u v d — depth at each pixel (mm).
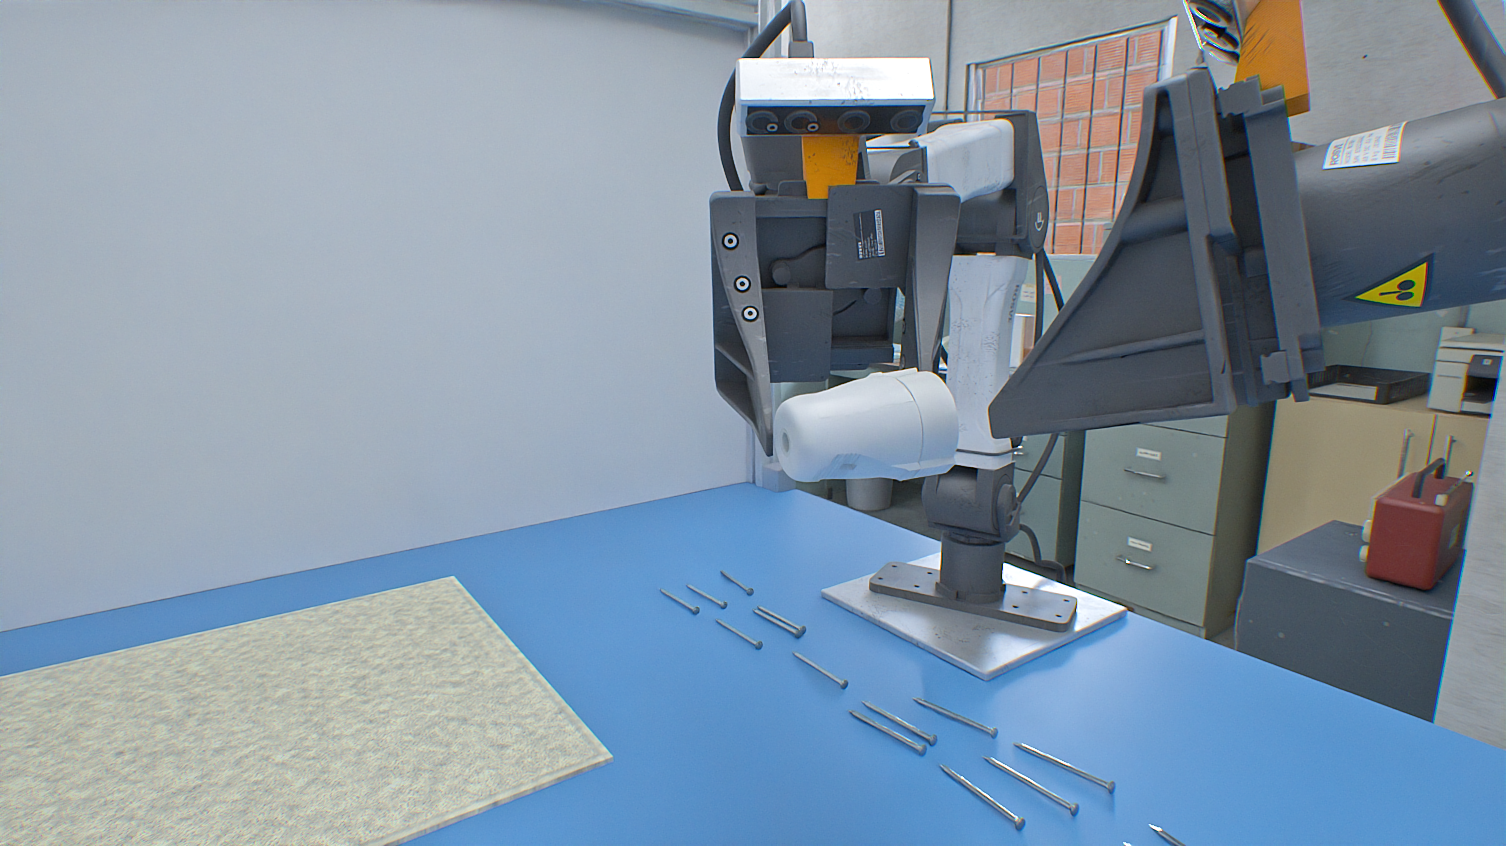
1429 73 2463
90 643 760
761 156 454
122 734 609
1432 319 2532
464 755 582
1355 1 2588
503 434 1043
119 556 829
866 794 545
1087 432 2848
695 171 1142
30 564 789
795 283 418
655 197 1113
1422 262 227
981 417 749
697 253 1166
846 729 619
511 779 555
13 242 743
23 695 663
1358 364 2705
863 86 367
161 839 499
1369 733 612
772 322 413
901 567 888
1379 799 538
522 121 992
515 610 827
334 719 627
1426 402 2385
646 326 1138
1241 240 261
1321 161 242
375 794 540
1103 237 2709
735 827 514
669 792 548
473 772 563
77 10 742
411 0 899
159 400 827
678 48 1096
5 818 519
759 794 545
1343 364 2740
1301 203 239
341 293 907
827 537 1036
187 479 852
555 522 1097
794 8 390
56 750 589
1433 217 222
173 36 785
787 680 690
